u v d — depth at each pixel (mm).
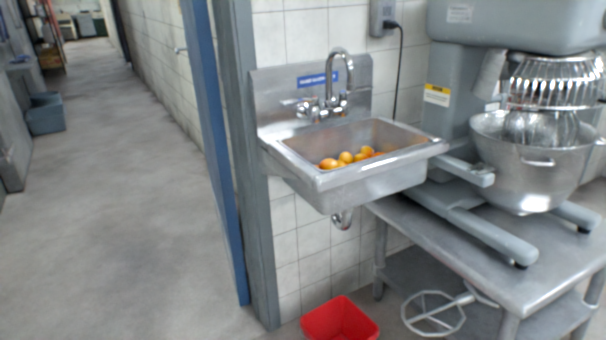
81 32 11689
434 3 1152
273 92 1110
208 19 1147
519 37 957
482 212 1342
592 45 916
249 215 1338
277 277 1452
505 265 1093
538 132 1258
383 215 1374
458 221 1213
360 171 915
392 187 1040
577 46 884
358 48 1246
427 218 1323
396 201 1433
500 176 1078
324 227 1476
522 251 1045
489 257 1127
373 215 1592
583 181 2486
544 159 1001
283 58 1129
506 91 1709
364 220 1576
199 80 1474
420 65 1408
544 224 1263
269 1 1046
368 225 1600
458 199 1287
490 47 1115
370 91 1286
